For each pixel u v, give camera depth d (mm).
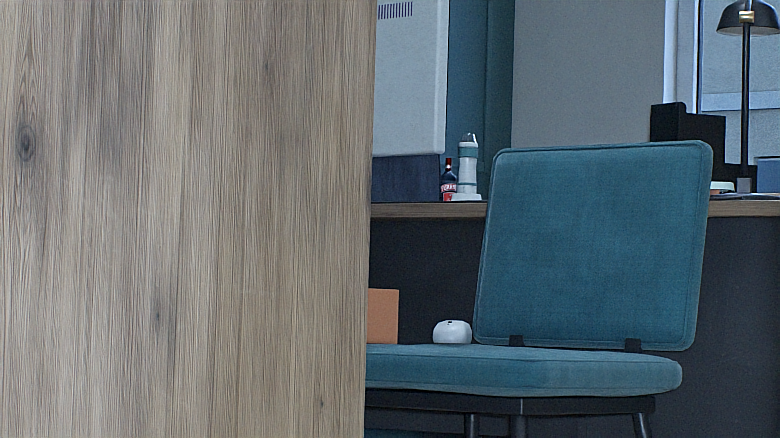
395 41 4105
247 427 1965
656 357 3208
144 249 1836
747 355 3509
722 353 3533
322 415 2074
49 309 1729
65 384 1746
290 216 2028
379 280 3997
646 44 5859
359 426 2131
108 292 1794
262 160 1989
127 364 1815
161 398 1855
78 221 1761
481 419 3855
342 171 2107
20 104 1701
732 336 3526
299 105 2043
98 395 1782
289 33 2029
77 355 1759
